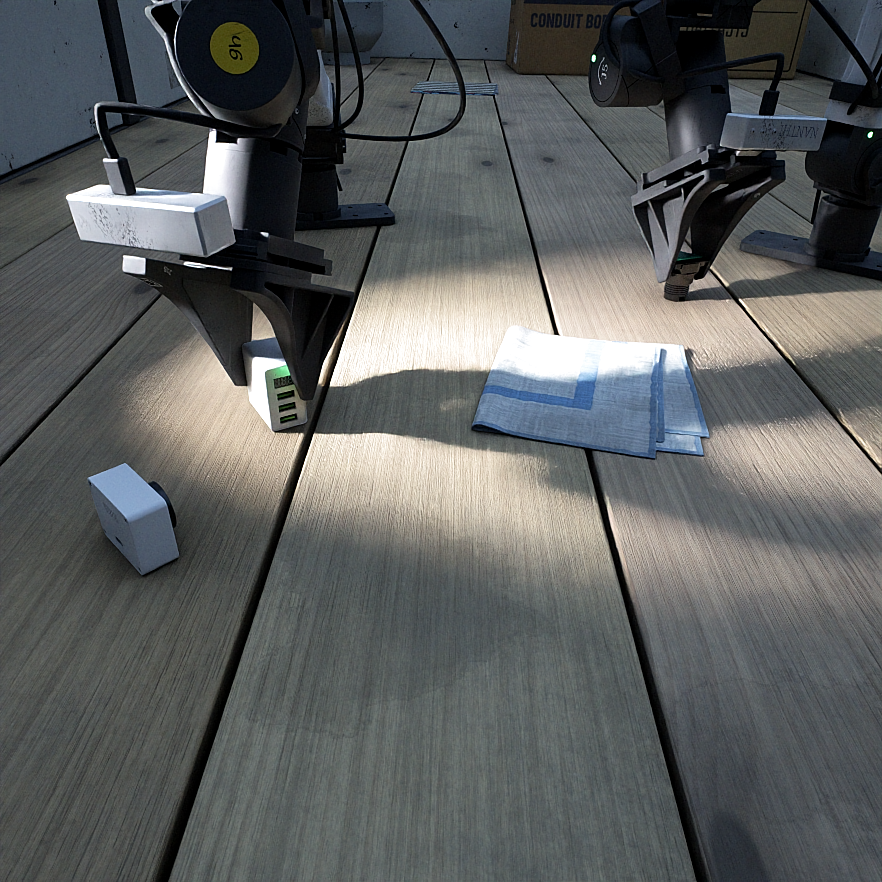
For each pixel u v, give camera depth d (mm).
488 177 1154
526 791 283
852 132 727
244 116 364
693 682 329
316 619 357
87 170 1145
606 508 440
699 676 332
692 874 258
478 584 379
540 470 468
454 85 2093
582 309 699
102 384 553
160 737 300
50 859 258
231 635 346
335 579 380
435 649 342
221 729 304
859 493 454
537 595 373
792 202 1058
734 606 369
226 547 399
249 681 325
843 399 556
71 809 273
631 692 324
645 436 499
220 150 420
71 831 266
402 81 2182
